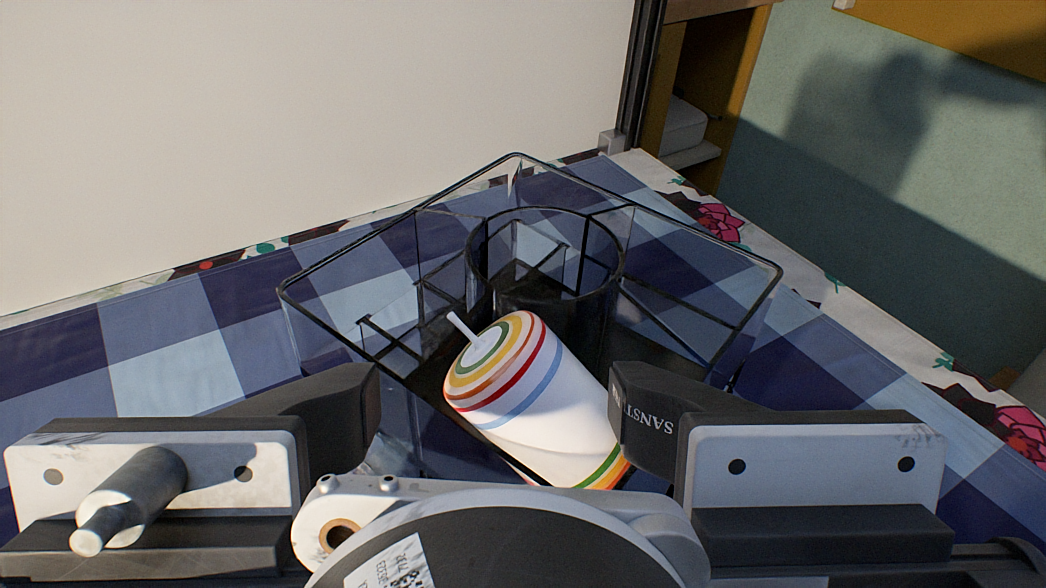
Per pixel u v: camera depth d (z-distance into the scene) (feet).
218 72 1.863
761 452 0.332
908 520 0.329
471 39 2.258
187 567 0.301
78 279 1.997
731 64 4.768
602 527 0.238
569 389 0.624
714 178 5.308
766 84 4.645
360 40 2.039
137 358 1.836
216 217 2.128
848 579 0.315
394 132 2.310
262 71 1.929
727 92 4.888
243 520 0.321
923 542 0.320
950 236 3.908
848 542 0.318
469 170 2.613
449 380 0.648
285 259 2.214
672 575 0.247
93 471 0.315
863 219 4.361
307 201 2.282
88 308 1.980
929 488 0.343
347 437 0.494
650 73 2.721
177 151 1.932
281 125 2.062
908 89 3.820
